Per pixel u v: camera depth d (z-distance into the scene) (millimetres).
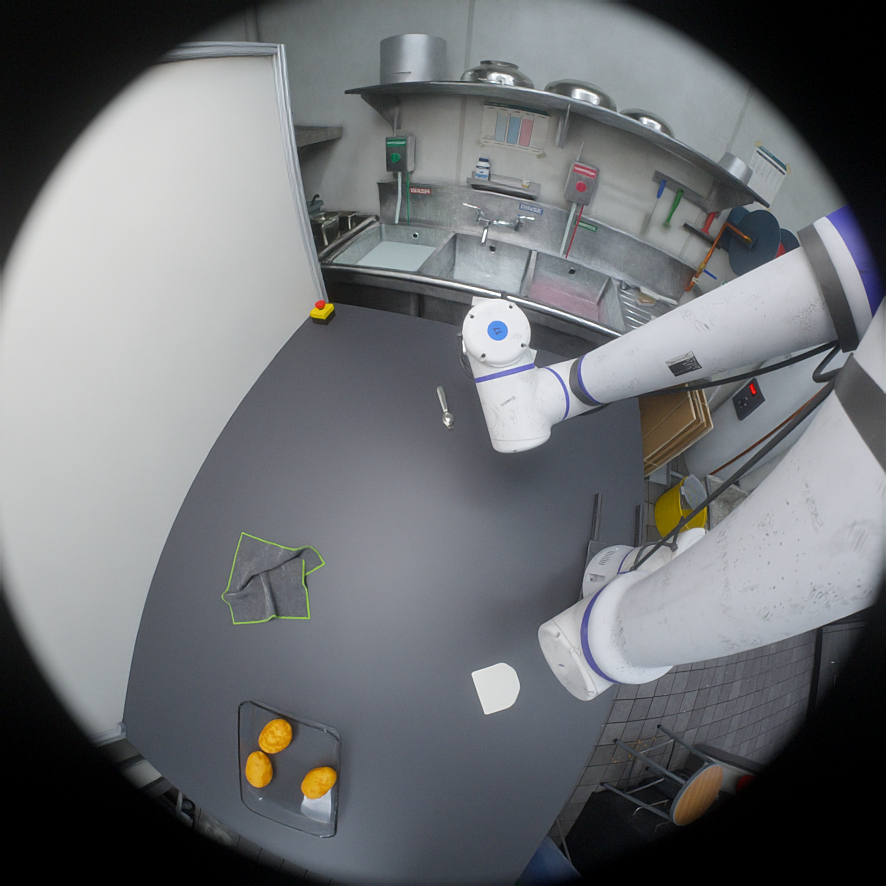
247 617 498
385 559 609
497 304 380
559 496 701
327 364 892
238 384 773
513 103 664
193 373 583
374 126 879
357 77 615
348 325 993
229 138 321
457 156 974
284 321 894
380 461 731
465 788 307
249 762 248
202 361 603
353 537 630
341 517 652
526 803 265
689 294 1092
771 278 105
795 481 71
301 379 858
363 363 897
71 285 169
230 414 771
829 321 64
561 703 431
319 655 480
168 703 297
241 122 313
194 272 468
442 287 1010
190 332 531
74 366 231
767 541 82
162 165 221
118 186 160
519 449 427
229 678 403
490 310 382
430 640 521
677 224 835
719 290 169
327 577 577
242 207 503
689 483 1349
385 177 1146
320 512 654
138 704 247
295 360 900
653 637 169
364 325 994
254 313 739
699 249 865
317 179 1190
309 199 1319
